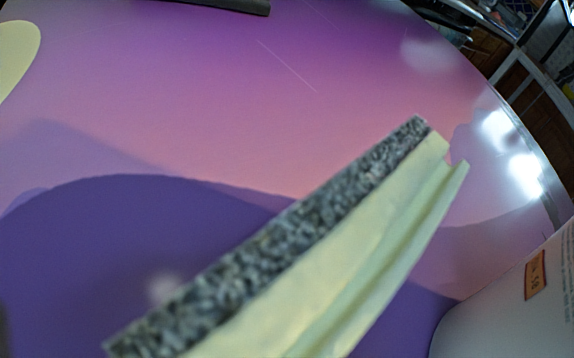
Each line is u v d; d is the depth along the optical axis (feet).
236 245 0.489
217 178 0.545
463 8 3.546
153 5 0.814
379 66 1.014
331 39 1.009
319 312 0.169
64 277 0.352
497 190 0.873
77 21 0.666
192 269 0.442
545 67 5.495
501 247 0.724
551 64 5.361
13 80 0.479
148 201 0.474
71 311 0.331
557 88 3.622
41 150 0.436
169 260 0.436
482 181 0.859
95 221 0.420
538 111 6.436
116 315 0.359
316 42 0.955
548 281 0.272
